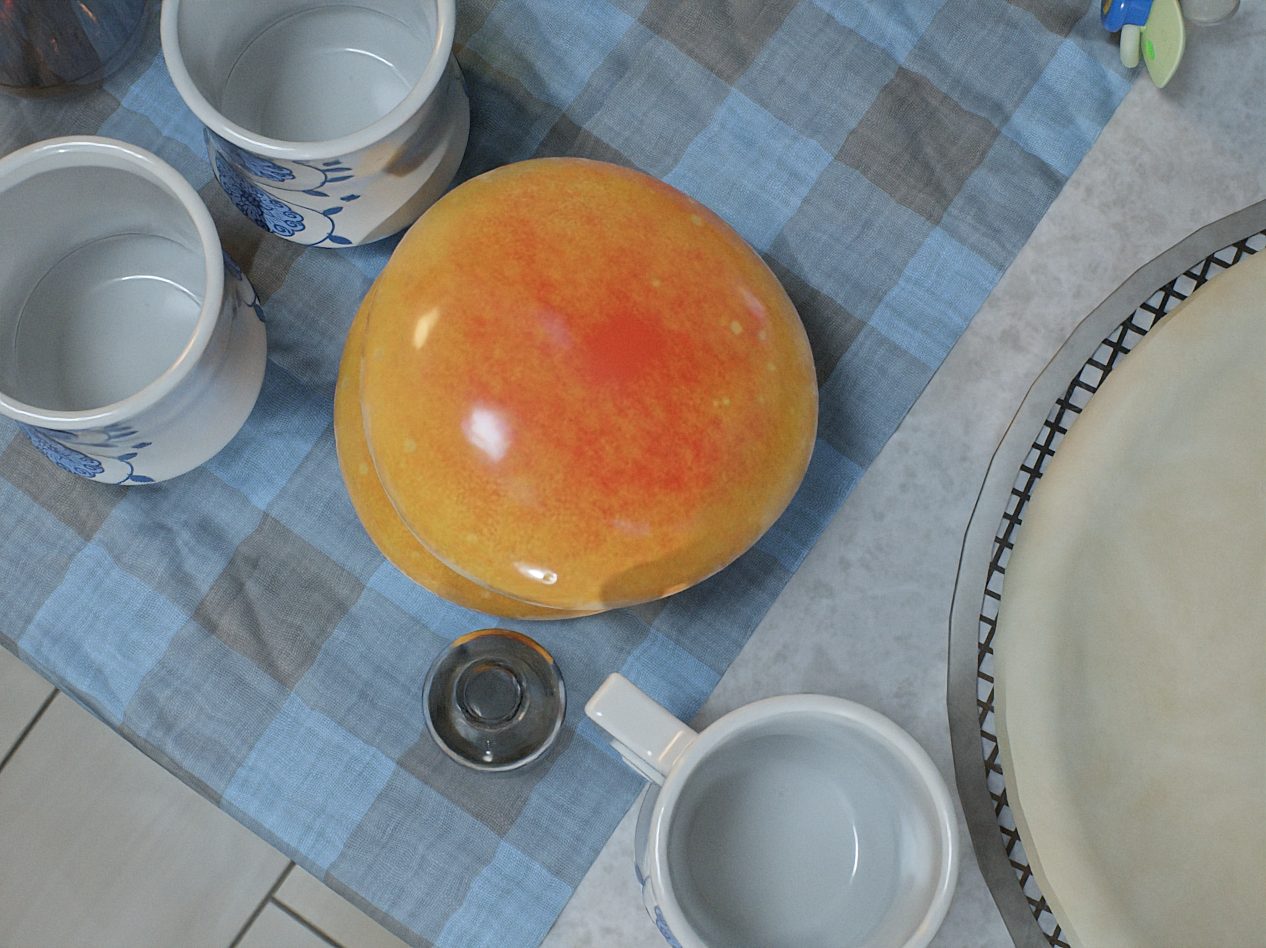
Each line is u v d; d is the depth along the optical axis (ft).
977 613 2.330
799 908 2.257
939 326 2.383
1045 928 2.290
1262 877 2.280
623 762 2.302
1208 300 2.345
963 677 2.319
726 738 1.973
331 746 2.292
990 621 2.331
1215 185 2.420
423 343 2.022
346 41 2.376
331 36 2.372
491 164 2.397
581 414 2.001
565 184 2.089
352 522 2.332
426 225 2.082
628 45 2.421
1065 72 2.432
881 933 2.032
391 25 2.358
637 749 1.987
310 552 2.326
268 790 2.282
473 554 2.020
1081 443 2.316
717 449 2.036
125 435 2.078
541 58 2.417
